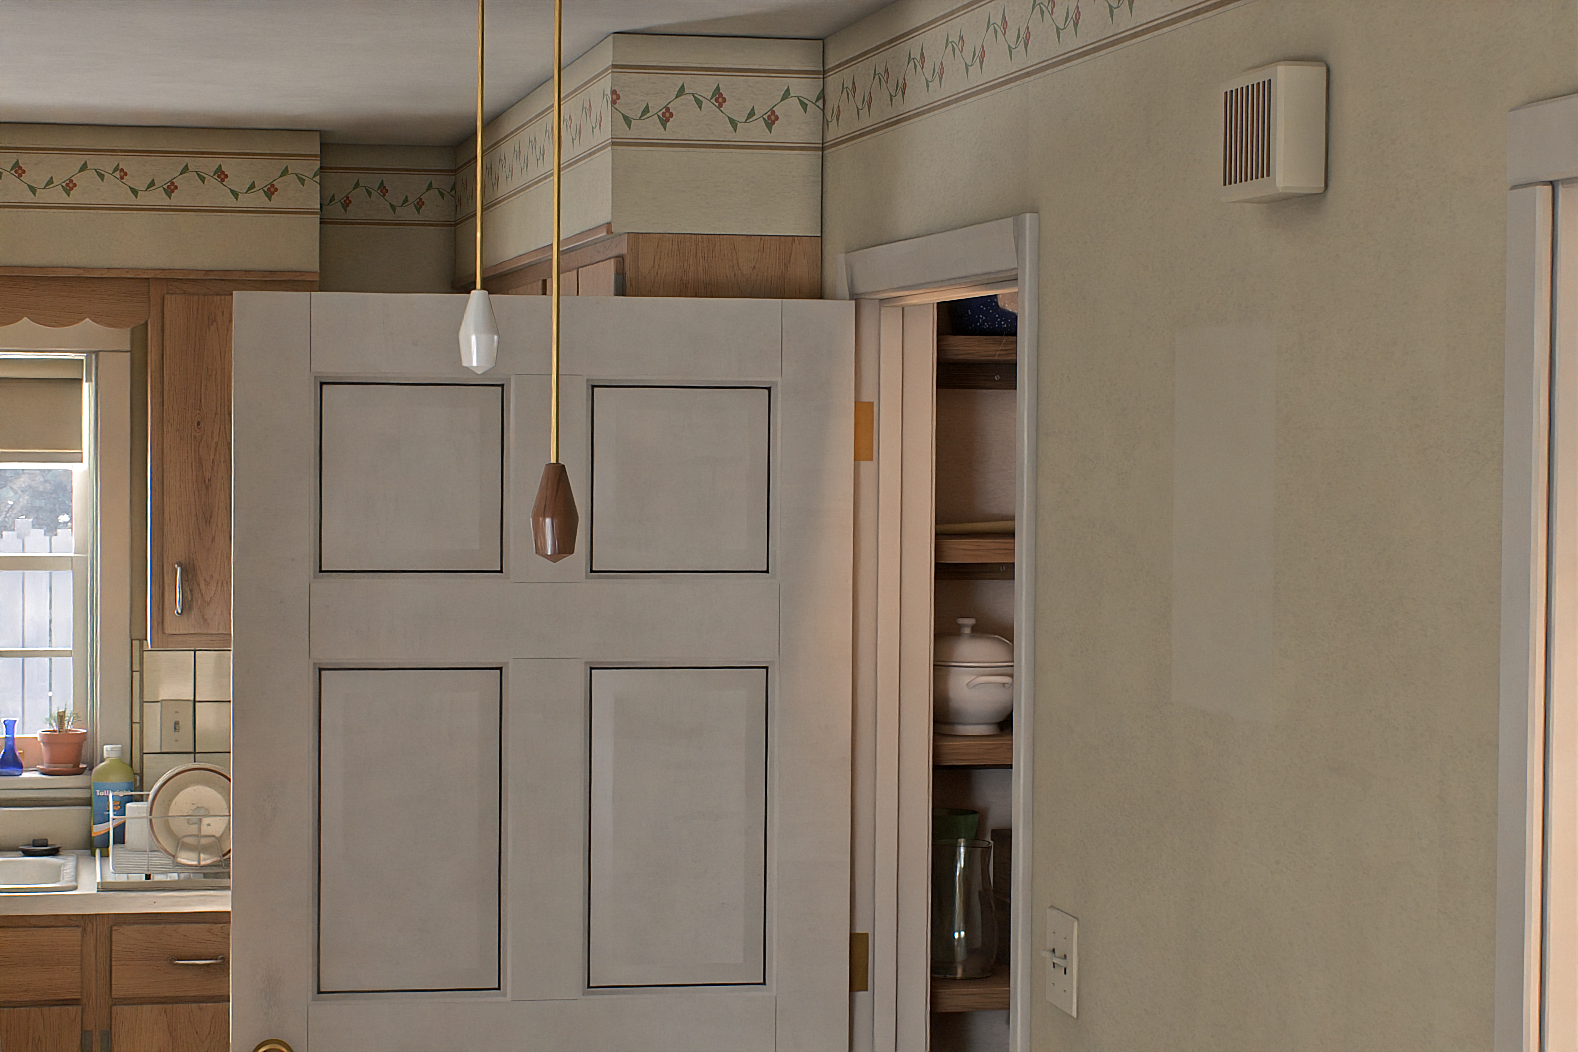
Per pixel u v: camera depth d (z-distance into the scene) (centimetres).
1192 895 346.2
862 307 498.7
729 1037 494.7
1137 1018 364.2
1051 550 396.8
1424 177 286.5
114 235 682.9
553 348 101.6
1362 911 300.1
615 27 506.8
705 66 515.5
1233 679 333.9
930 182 453.9
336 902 484.8
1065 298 391.4
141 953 660.7
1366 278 299.4
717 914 494.1
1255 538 327.7
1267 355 324.5
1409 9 289.8
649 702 491.3
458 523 485.7
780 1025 495.9
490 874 488.8
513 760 488.0
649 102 513.9
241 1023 482.6
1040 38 401.5
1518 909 263.9
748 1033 495.2
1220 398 337.9
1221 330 337.6
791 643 494.3
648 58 513.7
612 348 488.3
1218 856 338.2
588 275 542.3
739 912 494.7
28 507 2177.0
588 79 536.0
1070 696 389.1
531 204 604.8
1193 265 346.2
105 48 541.5
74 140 680.6
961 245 432.2
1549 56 262.1
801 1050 496.6
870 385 499.3
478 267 121.2
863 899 501.8
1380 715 296.0
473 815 487.5
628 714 490.9
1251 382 328.9
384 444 483.5
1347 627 303.8
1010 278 424.7
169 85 600.6
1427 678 285.7
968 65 434.2
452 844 487.1
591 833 491.5
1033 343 402.8
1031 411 403.0
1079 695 385.6
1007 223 410.4
